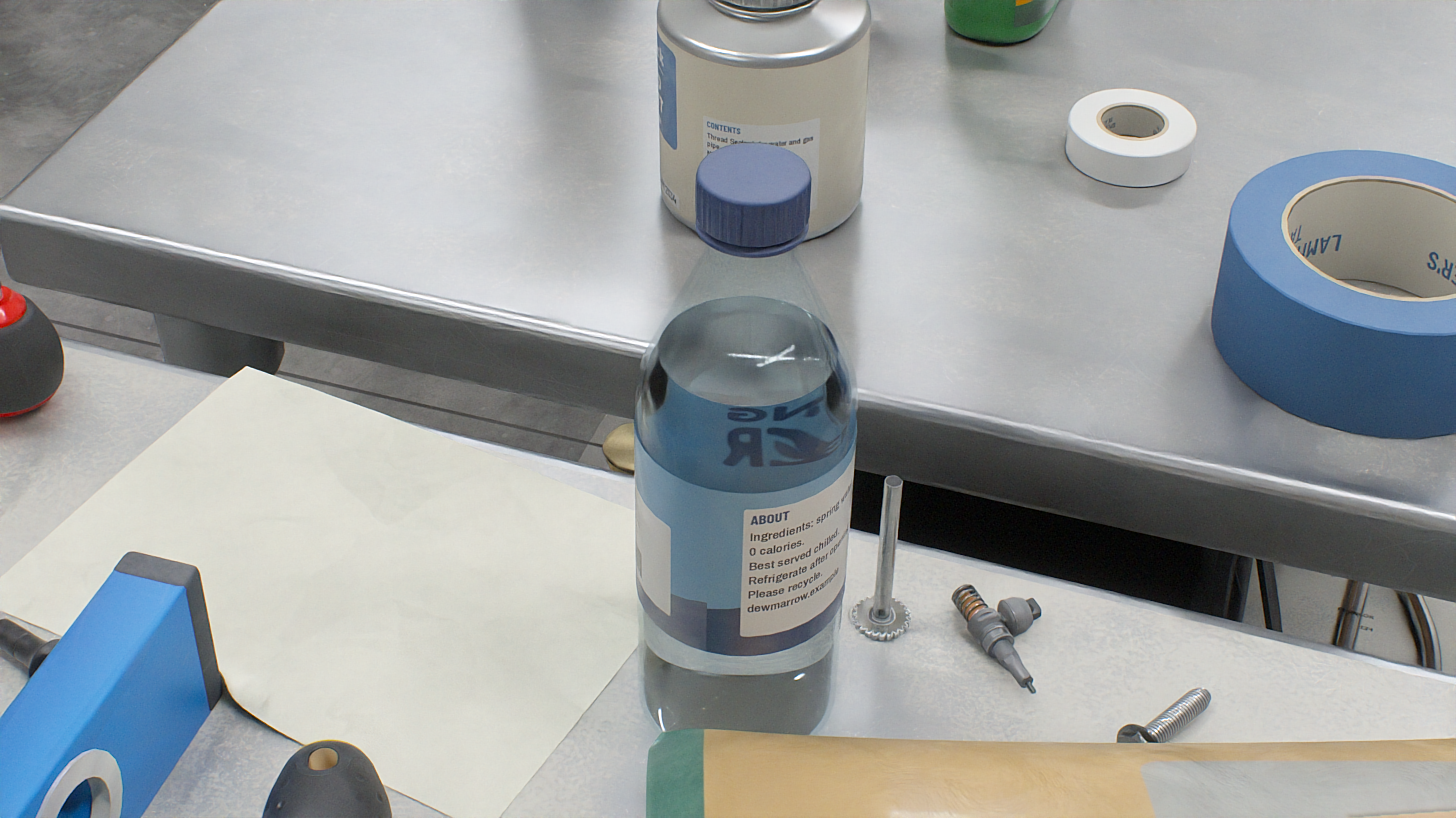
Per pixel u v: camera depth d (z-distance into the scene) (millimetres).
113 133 901
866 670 696
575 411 2181
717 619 617
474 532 742
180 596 635
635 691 685
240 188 869
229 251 834
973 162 888
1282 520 739
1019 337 794
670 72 808
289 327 842
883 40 967
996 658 701
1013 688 691
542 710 677
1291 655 706
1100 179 877
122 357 816
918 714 681
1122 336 795
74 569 722
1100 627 714
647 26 976
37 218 854
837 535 616
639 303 809
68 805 618
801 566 609
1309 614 1574
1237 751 616
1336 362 736
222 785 650
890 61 953
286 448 775
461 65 947
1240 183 877
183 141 897
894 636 706
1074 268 829
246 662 690
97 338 2271
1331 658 705
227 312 848
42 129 2597
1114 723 680
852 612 715
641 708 680
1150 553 1534
